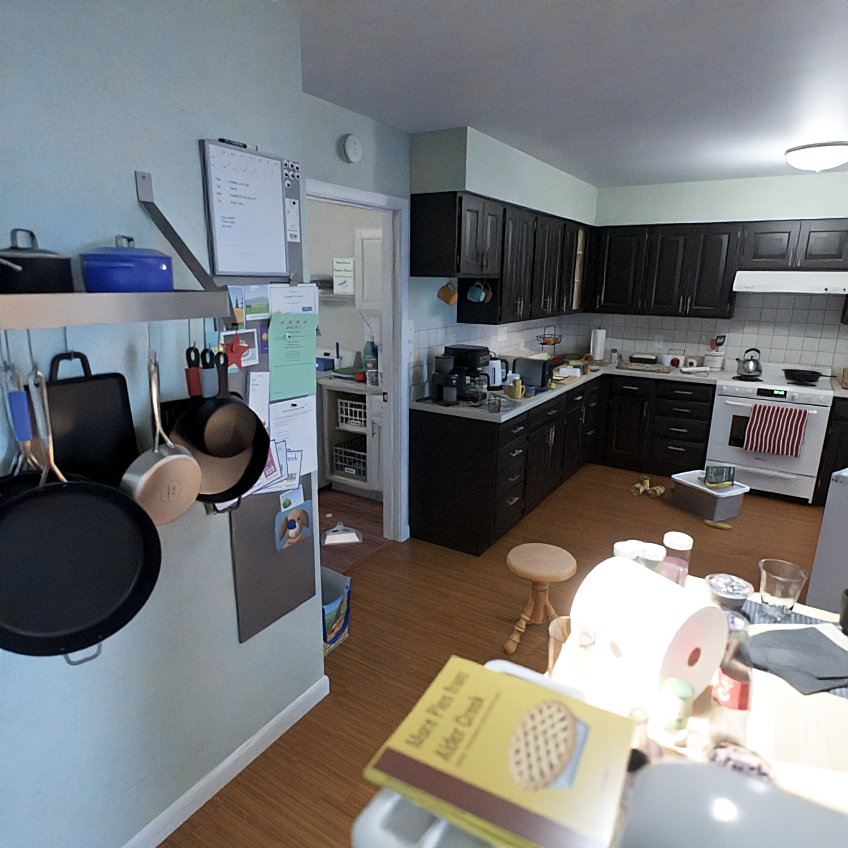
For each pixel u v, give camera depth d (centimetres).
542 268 423.9
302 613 215.7
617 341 548.2
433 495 359.6
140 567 126.3
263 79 165.8
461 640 270.7
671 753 94.4
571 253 473.4
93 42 126.5
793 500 447.5
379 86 237.7
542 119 283.1
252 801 187.0
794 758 93.9
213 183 154.1
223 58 153.9
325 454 445.0
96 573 121.2
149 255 122.2
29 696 135.4
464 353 348.6
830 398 413.5
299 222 184.0
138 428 148.6
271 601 198.7
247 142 164.2
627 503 439.3
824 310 458.3
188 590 169.6
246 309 171.0
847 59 202.3
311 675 226.1
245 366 173.9
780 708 104.8
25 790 138.0
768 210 434.6
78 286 131.1
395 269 327.4
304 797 188.6
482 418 329.3
